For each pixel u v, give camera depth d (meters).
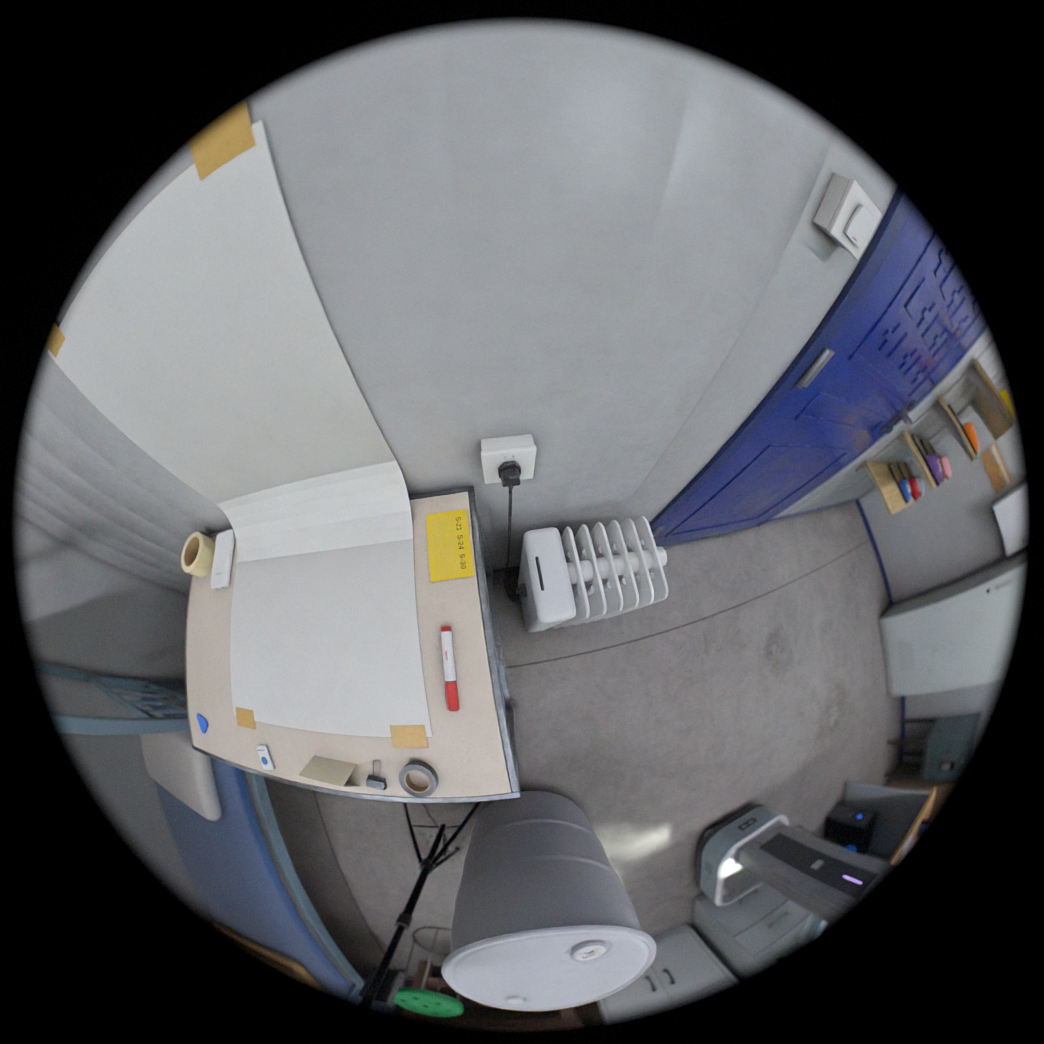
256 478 0.380
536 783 0.855
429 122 0.065
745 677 1.015
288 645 0.398
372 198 0.115
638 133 0.076
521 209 0.152
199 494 0.360
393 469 0.457
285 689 0.364
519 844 0.486
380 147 0.075
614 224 0.165
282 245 0.117
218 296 0.122
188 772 0.300
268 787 0.684
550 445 0.484
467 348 0.288
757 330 0.266
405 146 0.081
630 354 0.320
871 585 1.190
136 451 0.199
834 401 0.373
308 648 0.401
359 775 0.321
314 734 0.340
